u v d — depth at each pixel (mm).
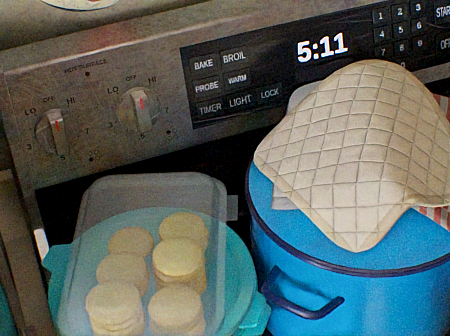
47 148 823
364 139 745
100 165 865
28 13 839
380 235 696
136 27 841
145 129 837
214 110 882
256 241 813
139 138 868
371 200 704
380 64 841
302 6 875
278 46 882
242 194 1030
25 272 958
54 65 805
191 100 871
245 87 887
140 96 821
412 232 734
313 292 764
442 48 955
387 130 751
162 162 946
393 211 690
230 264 802
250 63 878
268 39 875
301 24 881
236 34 860
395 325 775
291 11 872
